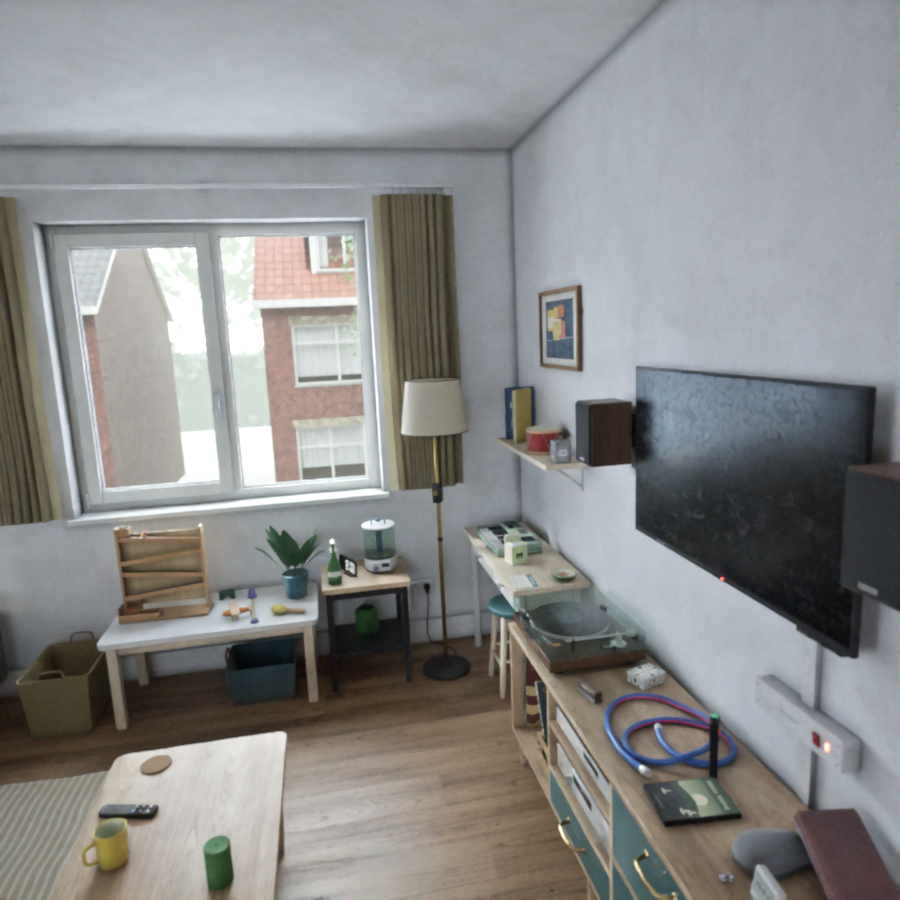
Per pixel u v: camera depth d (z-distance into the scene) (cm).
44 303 326.2
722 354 184.4
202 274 346.6
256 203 336.7
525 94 273.4
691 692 214.7
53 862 234.7
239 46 217.0
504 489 386.9
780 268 159.0
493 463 383.1
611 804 177.1
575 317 283.9
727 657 193.2
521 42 223.6
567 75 254.8
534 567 307.4
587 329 274.9
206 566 338.5
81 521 341.4
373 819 249.5
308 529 368.4
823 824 142.3
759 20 159.7
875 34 128.1
